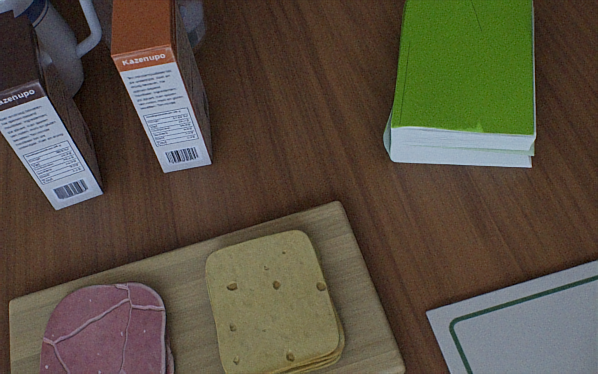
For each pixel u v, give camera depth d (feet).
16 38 1.722
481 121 1.803
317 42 2.248
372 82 2.115
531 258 1.705
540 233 1.743
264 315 1.606
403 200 1.850
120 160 2.052
